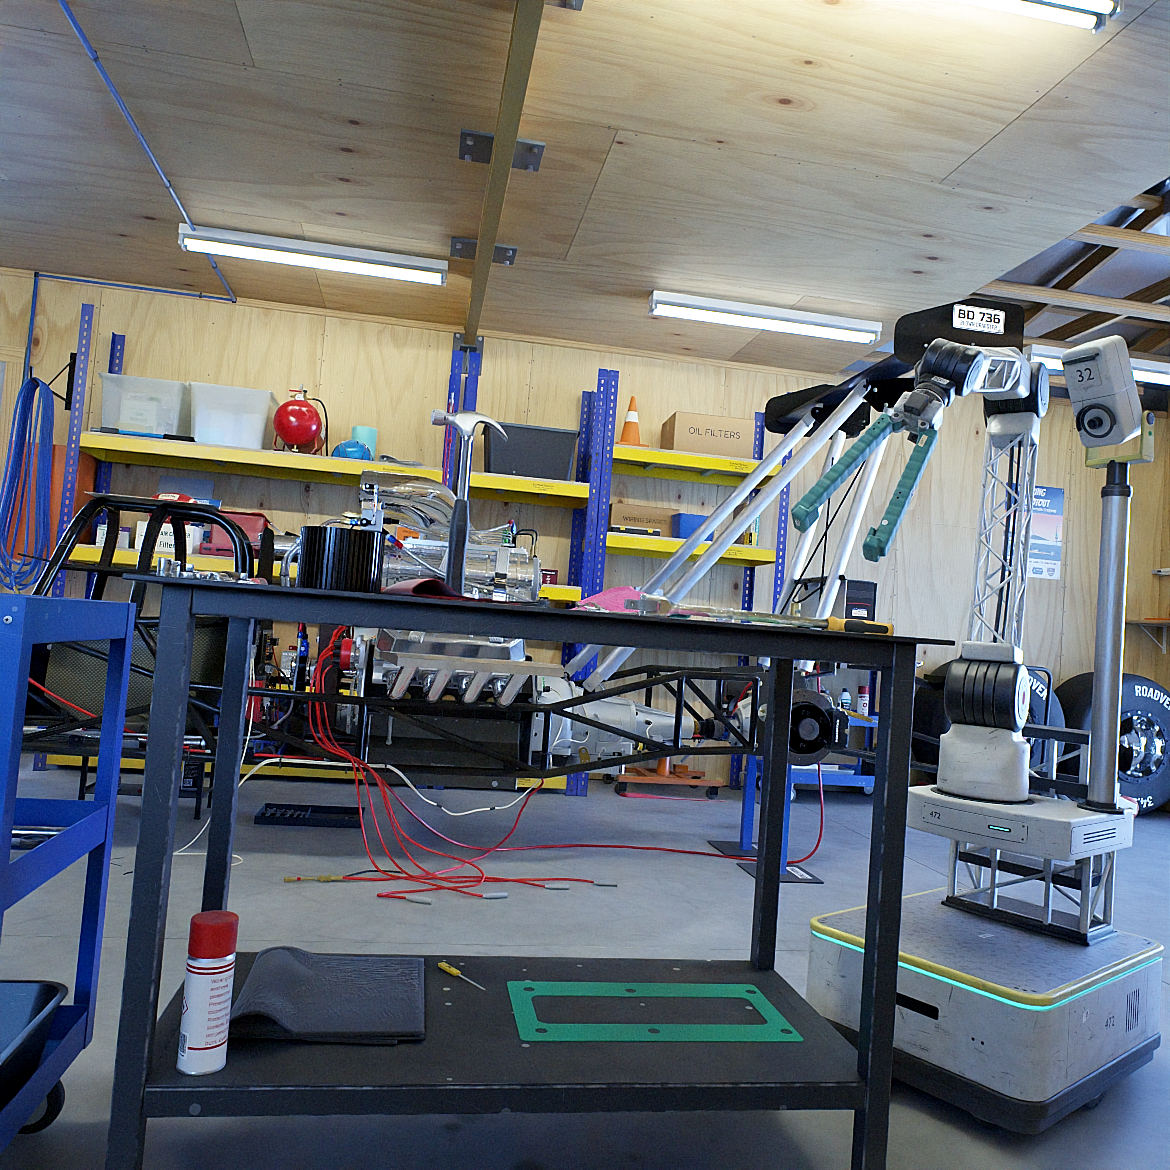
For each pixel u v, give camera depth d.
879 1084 1.434
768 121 3.108
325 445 5.053
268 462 4.776
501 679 3.322
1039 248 3.895
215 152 3.615
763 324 4.815
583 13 2.637
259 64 3.006
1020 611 2.101
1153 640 6.241
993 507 2.187
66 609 1.303
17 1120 1.284
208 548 4.678
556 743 3.384
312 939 2.496
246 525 5.006
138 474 5.179
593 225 4.004
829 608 3.655
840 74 2.825
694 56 2.792
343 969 1.694
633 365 5.690
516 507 5.536
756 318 4.799
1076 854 1.818
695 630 1.409
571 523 5.589
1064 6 2.398
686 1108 1.381
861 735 5.859
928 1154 1.653
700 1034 1.552
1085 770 2.062
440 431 5.475
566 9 2.626
